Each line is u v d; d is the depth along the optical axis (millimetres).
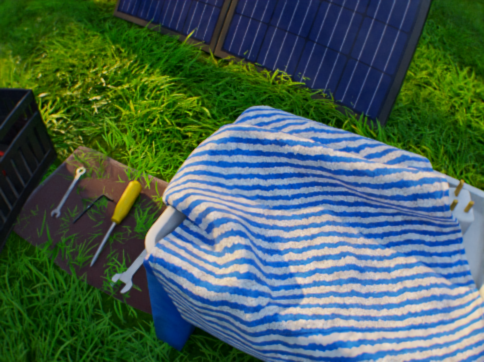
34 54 1170
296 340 350
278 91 991
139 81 993
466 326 341
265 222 447
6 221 716
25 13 1515
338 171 440
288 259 422
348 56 908
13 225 743
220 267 398
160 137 904
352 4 873
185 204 426
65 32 1242
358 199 470
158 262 397
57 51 1122
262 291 369
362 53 887
